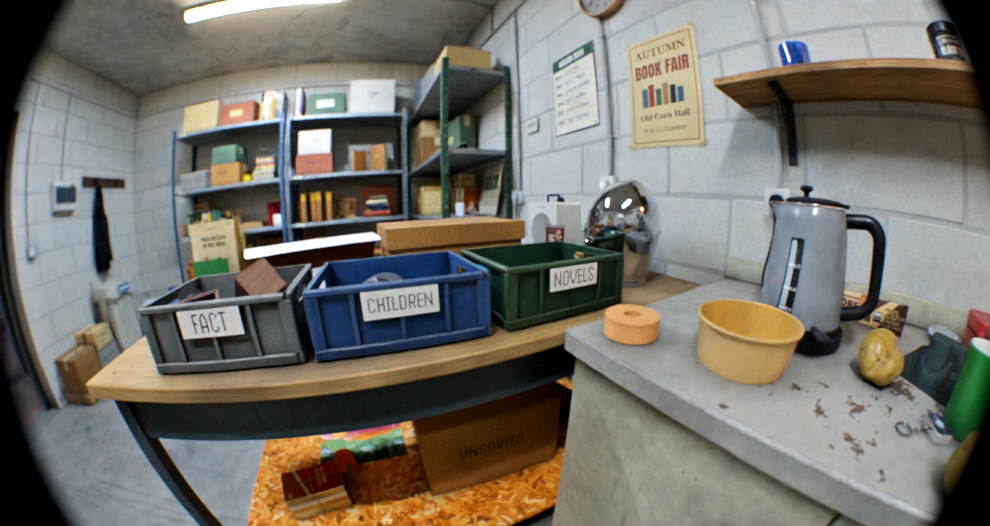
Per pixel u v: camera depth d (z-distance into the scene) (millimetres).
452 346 478
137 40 683
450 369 442
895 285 260
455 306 484
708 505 220
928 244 174
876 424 104
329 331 403
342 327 411
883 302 239
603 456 404
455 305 484
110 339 937
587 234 812
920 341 153
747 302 341
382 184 2871
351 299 406
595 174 1182
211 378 297
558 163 1402
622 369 338
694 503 239
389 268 649
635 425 345
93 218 930
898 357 123
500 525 627
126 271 1444
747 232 639
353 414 419
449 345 482
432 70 2015
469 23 2036
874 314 255
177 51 1124
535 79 1474
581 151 1242
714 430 215
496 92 1917
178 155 1783
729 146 648
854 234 361
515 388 552
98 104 727
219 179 1828
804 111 423
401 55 2508
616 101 1008
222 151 1805
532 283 542
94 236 944
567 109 1268
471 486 776
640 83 881
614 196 736
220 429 311
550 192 1493
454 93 1973
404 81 2749
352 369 391
